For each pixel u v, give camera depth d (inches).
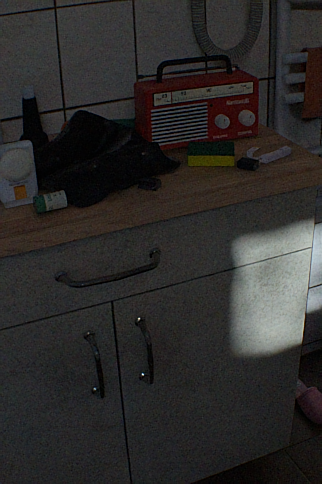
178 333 45.65
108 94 49.99
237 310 46.95
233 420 52.79
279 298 48.18
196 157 42.27
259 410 53.58
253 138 46.89
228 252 44.06
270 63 54.52
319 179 42.83
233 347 48.60
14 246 35.98
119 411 46.93
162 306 43.90
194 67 51.88
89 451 47.69
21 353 40.99
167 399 48.36
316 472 58.84
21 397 42.65
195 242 42.53
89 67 48.33
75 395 44.49
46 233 36.44
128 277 39.53
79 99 49.22
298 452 61.28
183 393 48.76
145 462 50.87
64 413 44.87
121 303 42.38
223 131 45.86
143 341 44.68
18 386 42.12
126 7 47.21
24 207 38.10
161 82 44.07
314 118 59.18
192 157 42.27
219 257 43.94
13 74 46.16
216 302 45.74
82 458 47.76
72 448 46.83
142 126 45.02
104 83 49.43
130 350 44.58
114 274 39.14
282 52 51.08
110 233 39.57
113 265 40.75
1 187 37.91
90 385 44.61
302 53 51.19
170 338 45.56
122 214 37.91
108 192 38.48
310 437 62.94
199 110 44.37
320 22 54.59
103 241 39.63
